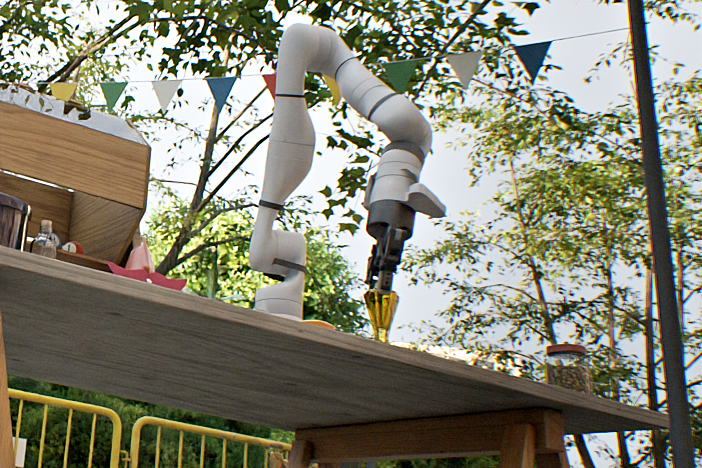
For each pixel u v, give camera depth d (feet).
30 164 4.816
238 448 47.549
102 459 41.369
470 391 5.095
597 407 5.179
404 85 20.279
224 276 100.703
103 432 41.247
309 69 6.270
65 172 4.887
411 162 5.311
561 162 82.342
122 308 4.371
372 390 5.382
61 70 36.005
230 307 4.374
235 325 4.406
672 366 16.665
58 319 4.723
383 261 5.027
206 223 47.941
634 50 18.837
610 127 64.177
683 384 16.528
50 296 4.330
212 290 5.366
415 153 5.347
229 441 47.805
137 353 5.235
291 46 6.196
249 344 4.719
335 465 6.809
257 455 48.776
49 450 42.533
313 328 4.536
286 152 6.233
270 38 28.123
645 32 18.864
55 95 23.044
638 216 76.189
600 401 5.201
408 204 5.192
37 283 4.152
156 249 106.325
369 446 6.287
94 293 4.189
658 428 5.388
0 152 4.765
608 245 68.124
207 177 47.021
